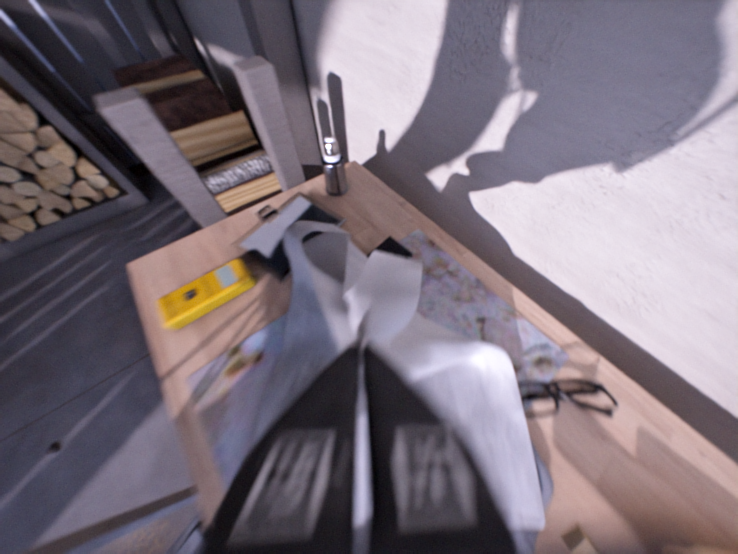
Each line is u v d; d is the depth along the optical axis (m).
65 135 1.290
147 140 0.391
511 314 0.356
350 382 0.106
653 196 0.275
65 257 1.426
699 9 0.195
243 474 0.062
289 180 0.605
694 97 0.219
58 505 0.847
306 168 0.923
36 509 0.842
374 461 0.067
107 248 1.462
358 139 0.682
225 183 0.824
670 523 0.239
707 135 0.224
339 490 0.058
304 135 0.829
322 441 0.072
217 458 0.266
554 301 0.456
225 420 0.285
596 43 0.248
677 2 0.201
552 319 0.354
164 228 1.548
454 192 0.507
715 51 0.199
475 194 0.468
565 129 0.305
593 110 0.276
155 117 0.379
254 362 0.320
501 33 0.304
